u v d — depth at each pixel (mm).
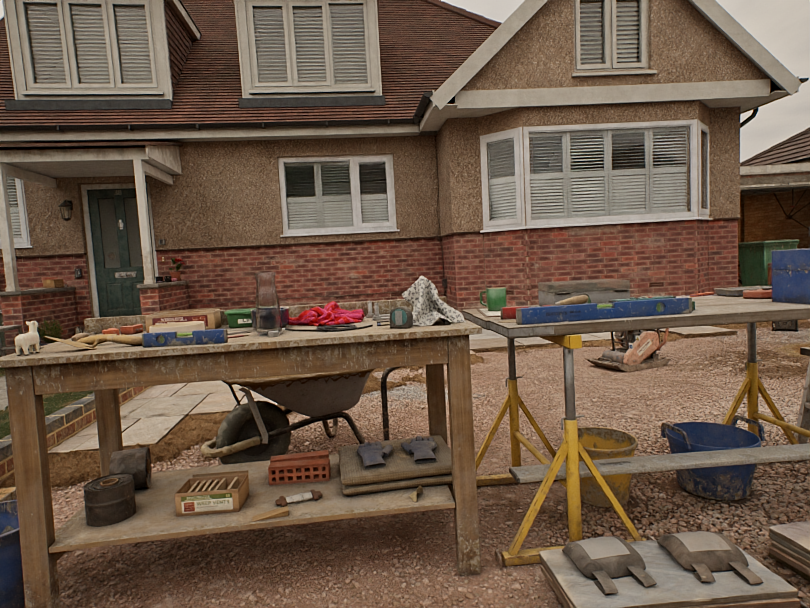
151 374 1605
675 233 7439
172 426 3441
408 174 8388
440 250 8538
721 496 2164
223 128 7780
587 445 2369
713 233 7973
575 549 1589
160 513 1776
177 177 8046
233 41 9936
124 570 1901
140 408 3952
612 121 7226
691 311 1827
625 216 7340
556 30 7031
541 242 7256
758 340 5660
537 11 6990
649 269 7436
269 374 1640
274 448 2697
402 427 3322
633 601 1427
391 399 4017
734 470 2130
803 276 1918
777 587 1466
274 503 1794
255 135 7830
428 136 8381
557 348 5785
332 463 2120
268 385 2400
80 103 7962
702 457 1958
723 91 7274
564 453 1783
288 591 1712
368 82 8587
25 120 7727
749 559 1595
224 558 1939
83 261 8011
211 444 2610
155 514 1771
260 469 2103
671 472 2454
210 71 9060
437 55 9788
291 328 1912
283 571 1827
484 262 7660
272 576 1806
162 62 8243
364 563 1848
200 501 1741
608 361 4681
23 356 1582
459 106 6932
